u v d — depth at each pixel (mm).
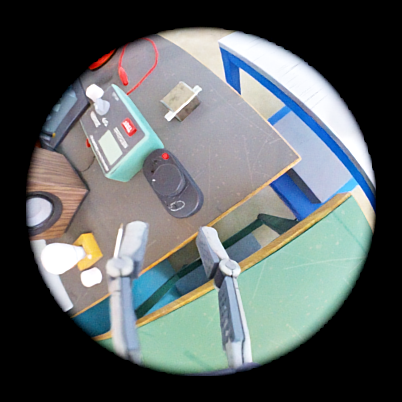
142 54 318
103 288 312
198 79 274
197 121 270
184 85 248
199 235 115
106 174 252
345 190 668
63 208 291
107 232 313
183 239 267
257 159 240
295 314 170
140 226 97
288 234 192
